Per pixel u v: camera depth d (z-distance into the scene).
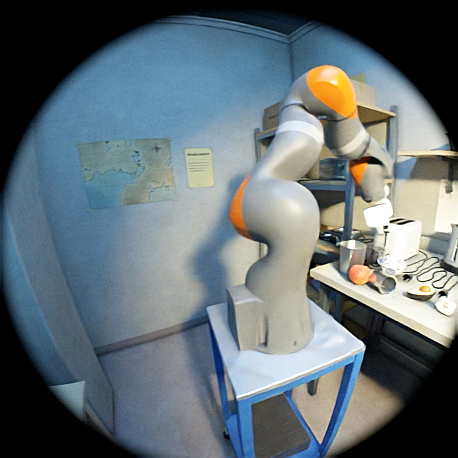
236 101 1.609
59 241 1.326
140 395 1.279
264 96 1.695
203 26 1.338
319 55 1.435
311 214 0.447
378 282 0.733
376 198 0.780
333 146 0.686
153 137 1.429
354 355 0.519
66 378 0.806
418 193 1.089
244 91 1.614
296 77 1.715
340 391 0.596
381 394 1.135
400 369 1.280
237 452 0.787
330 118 0.601
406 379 1.187
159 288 1.725
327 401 1.165
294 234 0.447
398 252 0.943
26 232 0.717
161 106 1.395
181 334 1.871
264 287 0.517
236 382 0.459
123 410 1.163
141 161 1.435
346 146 0.663
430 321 0.555
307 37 1.467
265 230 0.469
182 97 1.437
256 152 1.749
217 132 1.612
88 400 0.877
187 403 1.228
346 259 0.892
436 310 0.596
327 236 1.360
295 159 0.518
